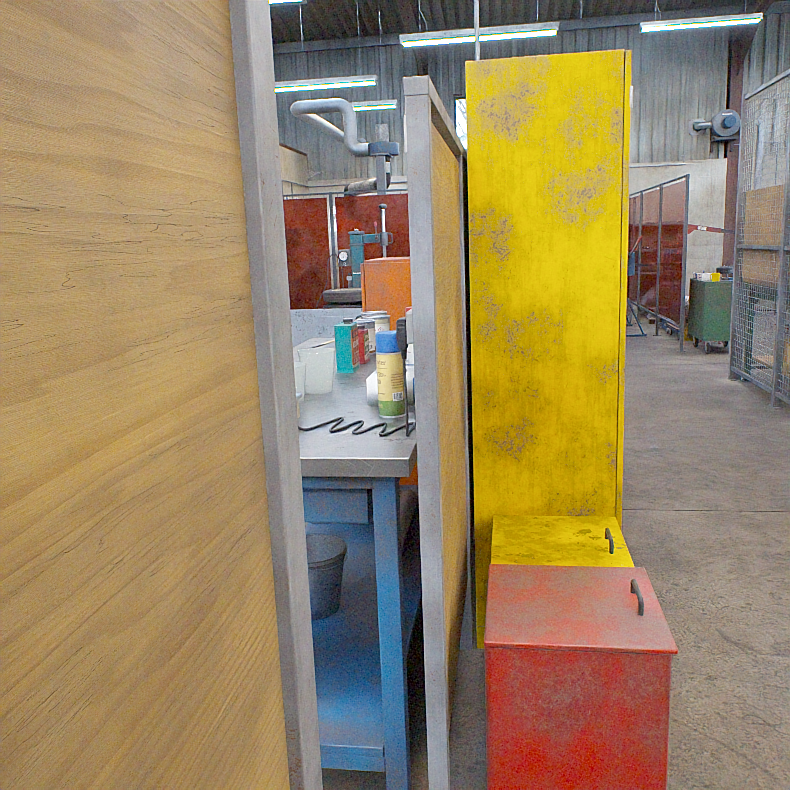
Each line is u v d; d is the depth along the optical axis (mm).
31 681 220
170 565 310
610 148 2077
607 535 2039
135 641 281
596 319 2176
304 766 470
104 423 261
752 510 3546
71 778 239
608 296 2158
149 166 295
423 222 1281
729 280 8001
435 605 1423
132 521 279
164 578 305
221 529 365
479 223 2169
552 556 1997
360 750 1656
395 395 1785
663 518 3491
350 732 1704
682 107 11663
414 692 2221
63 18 239
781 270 5341
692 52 11514
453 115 12192
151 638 293
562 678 1470
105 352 262
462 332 2231
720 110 11600
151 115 297
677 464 4291
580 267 2153
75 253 244
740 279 6457
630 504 3689
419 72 11658
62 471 236
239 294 392
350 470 1478
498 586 1705
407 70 12172
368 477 1523
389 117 12338
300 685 462
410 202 1277
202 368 344
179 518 319
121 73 274
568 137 2087
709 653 2363
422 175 1265
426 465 1369
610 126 2065
